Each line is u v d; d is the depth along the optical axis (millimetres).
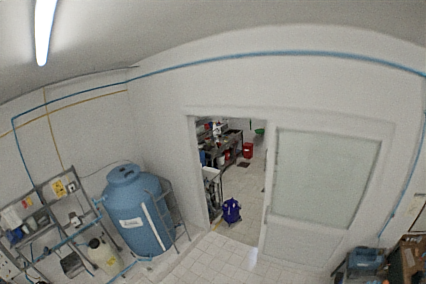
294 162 1398
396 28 366
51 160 1494
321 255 1471
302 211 1505
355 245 1202
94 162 2115
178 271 1975
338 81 956
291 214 1593
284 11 742
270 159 1466
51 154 1492
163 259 2041
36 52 444
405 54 478
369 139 896
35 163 1263
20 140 1035
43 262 1067
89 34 646
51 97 1388
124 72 2324
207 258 2198
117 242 2268
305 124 1183
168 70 1819
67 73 1258
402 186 772
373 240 1042
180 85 1801
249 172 4457
